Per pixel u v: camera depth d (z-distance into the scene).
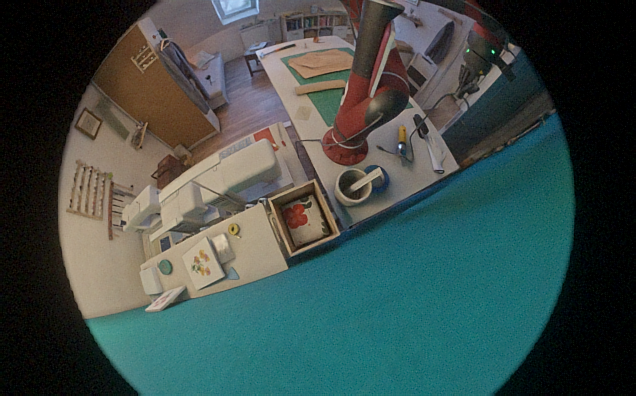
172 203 0.556
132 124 0.752
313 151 0.684
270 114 1.914
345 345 0.067
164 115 1.056
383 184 0.631
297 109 0.734
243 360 0.069
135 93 0.538
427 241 0.166
